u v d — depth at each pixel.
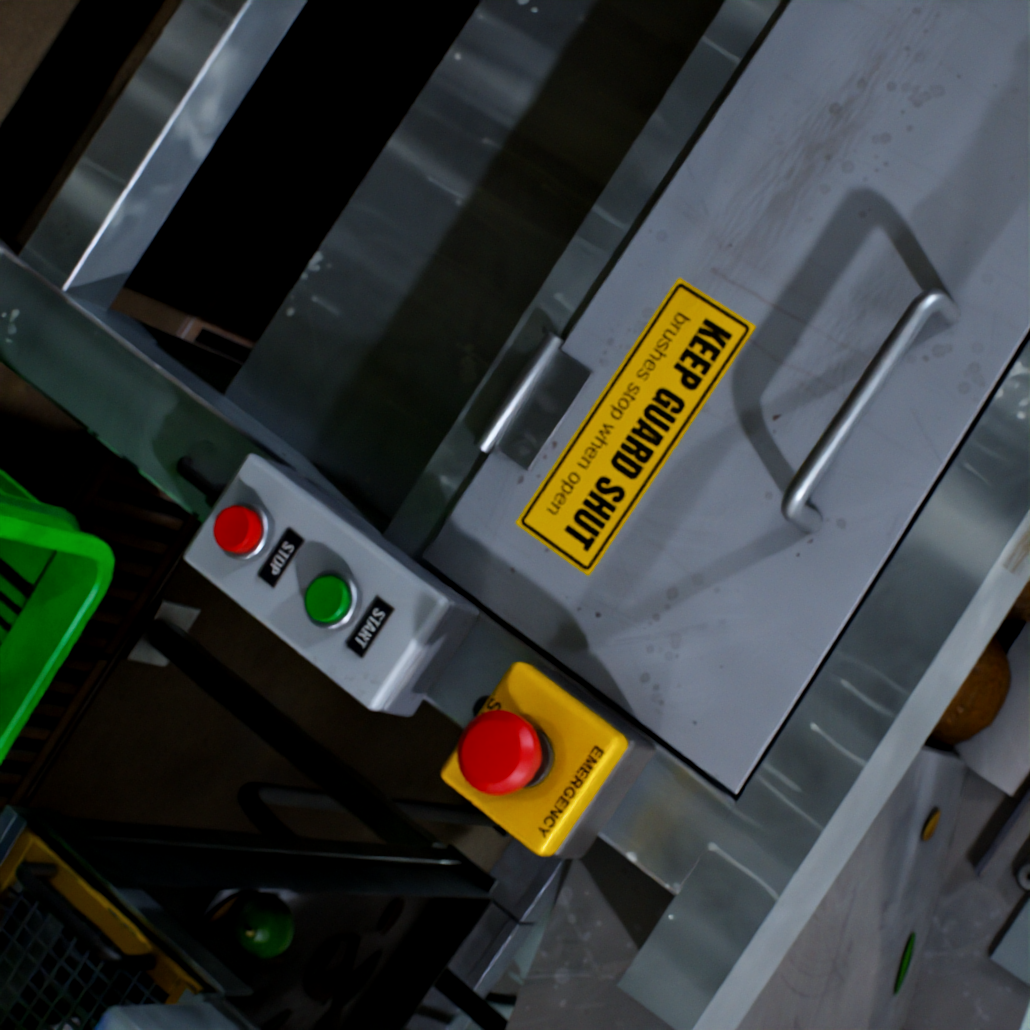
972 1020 1.826
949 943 1.845
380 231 1.275
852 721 1.053
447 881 1.705
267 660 2.074
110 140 1.303
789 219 1.105
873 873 1.666
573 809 1.051
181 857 1.391
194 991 1.195
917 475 1.056
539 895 2.747
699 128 1.139
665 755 1.090
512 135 1.249
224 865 1.426
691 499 1.102
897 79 1.093
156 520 1.814
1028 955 1.808
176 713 2.003
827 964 1.606
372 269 1.273
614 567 1.114
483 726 1.032
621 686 1.101
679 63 1.213
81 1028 1.224
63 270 1.301
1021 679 1.840
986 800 1.853
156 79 1.297
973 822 1.855
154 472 1.244
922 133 1.083
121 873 1.273
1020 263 1.052
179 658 1.883
